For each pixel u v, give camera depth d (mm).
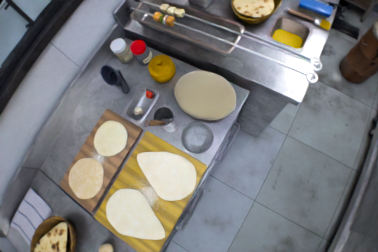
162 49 978
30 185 856
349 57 1491
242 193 1511
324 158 1487
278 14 852
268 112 991
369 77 1488
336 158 1473
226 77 895
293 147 1546
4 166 721
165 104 865
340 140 1503
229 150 1611
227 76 881
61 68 784
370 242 917
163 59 841
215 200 1525
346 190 1399
